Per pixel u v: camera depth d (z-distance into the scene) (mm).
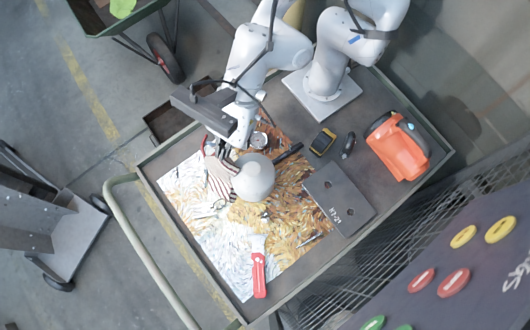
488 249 354
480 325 240
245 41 531
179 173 937
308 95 993
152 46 1738
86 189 1788
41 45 2139
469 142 910
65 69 2059
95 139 1886
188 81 1999
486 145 853
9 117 1953
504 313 227
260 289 814
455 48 755
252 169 779
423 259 517
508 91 685
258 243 858
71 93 1995
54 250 1554
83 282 1622
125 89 1991
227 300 800
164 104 1859
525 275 246
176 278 1633
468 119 861
